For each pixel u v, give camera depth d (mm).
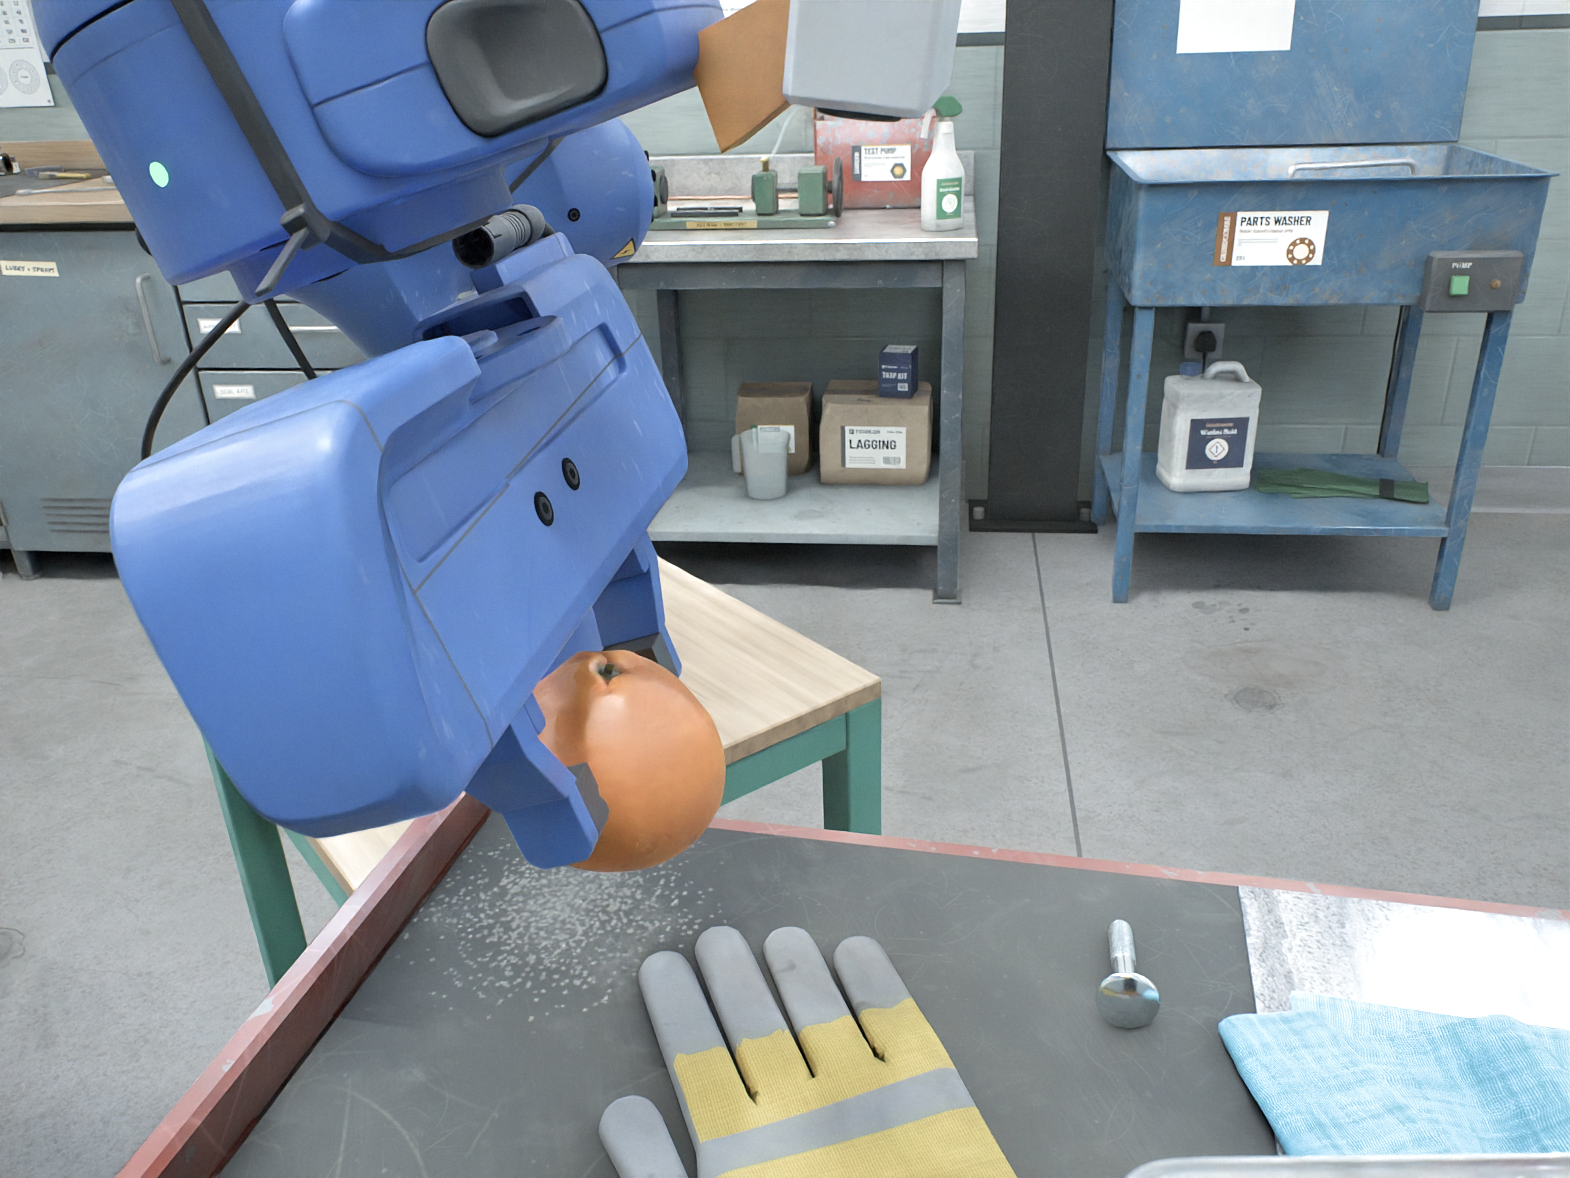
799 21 206
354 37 226
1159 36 2749
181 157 234
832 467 3033
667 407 380
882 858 579
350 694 210
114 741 2362
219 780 981
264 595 208
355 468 207
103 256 2665
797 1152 420
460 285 773
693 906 552
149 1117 1543
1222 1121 438
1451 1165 194
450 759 223
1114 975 474
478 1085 464
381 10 225
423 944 535
